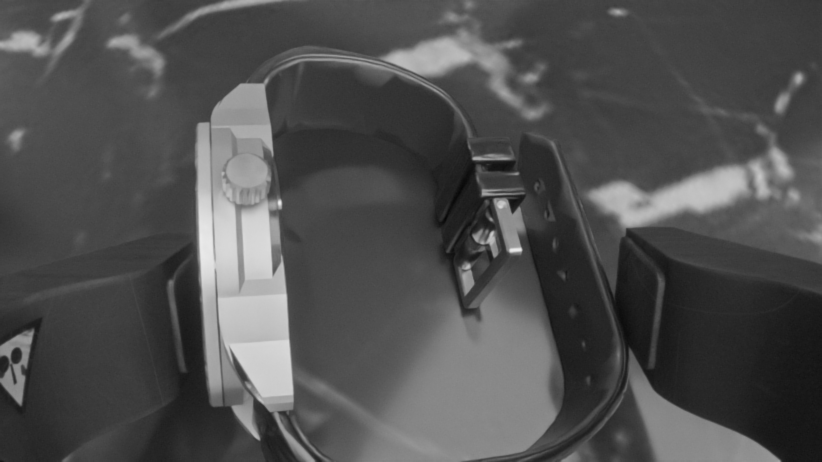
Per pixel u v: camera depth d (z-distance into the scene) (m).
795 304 0.073
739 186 0.137
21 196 0.132
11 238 0.128
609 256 0.129
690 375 0.087
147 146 0.138
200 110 0.143
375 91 0.123
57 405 0.079
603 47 0.154
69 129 0.140
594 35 0.156
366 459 0.111
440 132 0.124
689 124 0.145
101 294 0.082
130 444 0.110
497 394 0.116
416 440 0.112
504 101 0.146
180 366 0.094
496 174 0.110
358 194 0.134
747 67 0.153
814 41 0.159
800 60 0.156
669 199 0.135
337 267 0.127
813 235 0.132
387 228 0.131
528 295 0.125
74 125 0.141
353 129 0.133
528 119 0.144
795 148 0.143
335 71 0.118
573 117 0.144
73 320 0.080
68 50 0.151
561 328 0.119
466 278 0.122
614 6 0.161
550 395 0.116
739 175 0.139
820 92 0.151
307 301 0.123
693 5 0.162
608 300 0.104
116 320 0.084
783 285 0.074
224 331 0.081
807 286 0.073
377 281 0.126
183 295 0.095
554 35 0.155
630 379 0.118
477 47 0.153
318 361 0.118
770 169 0.140
